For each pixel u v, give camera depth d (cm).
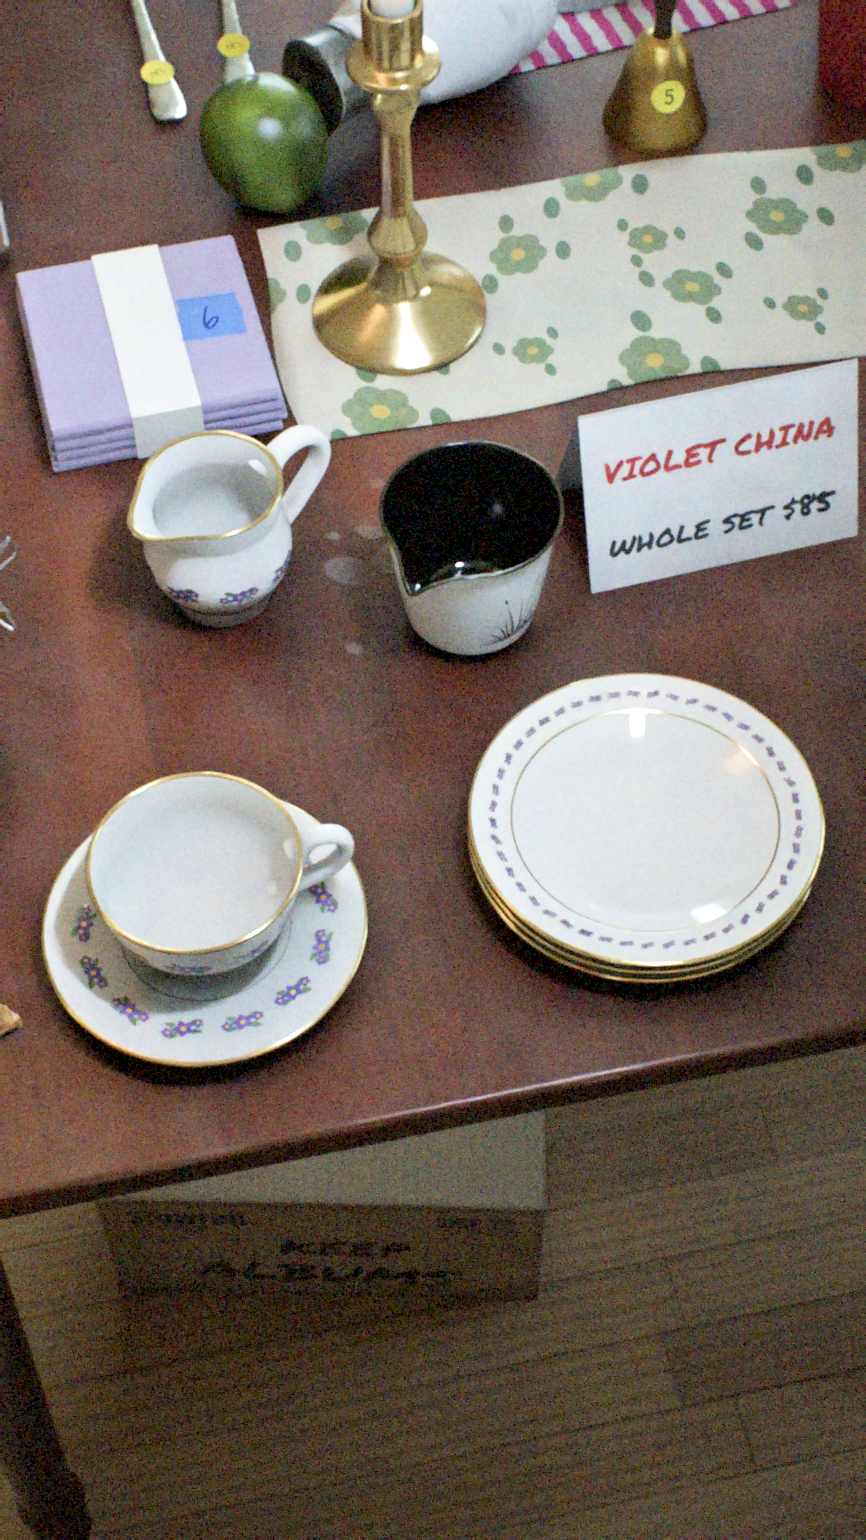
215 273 122.1
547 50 137.3
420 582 103.8
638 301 124.5
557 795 103.2
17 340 123.5
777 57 136.8
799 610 111.9
